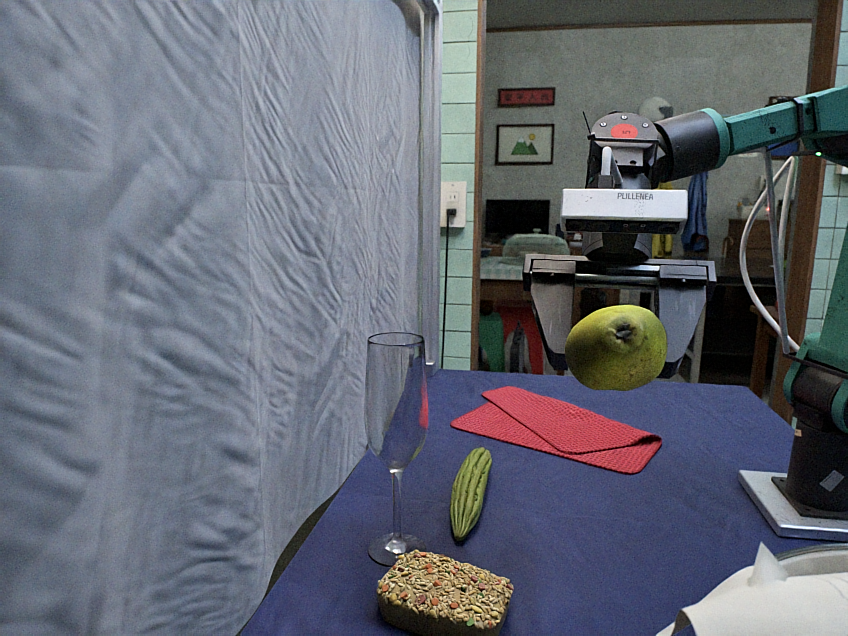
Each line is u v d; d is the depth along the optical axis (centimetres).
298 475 60.6
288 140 54.4
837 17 137.2
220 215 41.2
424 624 45.3
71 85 27.6
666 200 42.1
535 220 507.7
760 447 81.8
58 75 26.7
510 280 323.9
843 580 24.2
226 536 43.9
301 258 58.7
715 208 492.1
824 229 147.0
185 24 36.5
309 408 62.4
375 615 48.2
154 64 34.1
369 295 82.2
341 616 48.0
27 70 24.9
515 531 60.9
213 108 39.7
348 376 71.8
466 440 84.5
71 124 27.7
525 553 57.0
